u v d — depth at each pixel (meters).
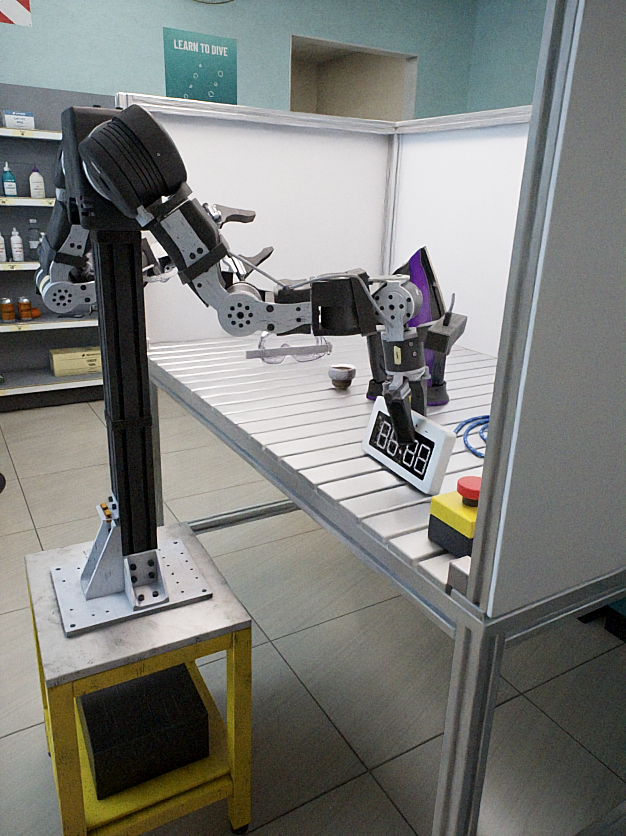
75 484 2.571
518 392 0.549
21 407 3.372
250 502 2.468
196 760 1.168
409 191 1.843
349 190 1.832
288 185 1.732
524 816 1.257
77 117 0.833
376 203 1.891
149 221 0.782
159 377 1.474
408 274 1.198
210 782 1.146
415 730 1.444
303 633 1.745
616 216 0.534
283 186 1.726
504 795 1.298
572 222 0.510
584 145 0.491
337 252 1.873
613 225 0.536
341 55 7.147
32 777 1.304
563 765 1.372
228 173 1.639
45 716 1.278
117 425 1.000
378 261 1.957
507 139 1.517
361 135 1.799
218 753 1.188
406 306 0.837
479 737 0.710
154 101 1.473
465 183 1.651
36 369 3.637
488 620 0.635
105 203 0.856
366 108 6.960
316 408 1.206
